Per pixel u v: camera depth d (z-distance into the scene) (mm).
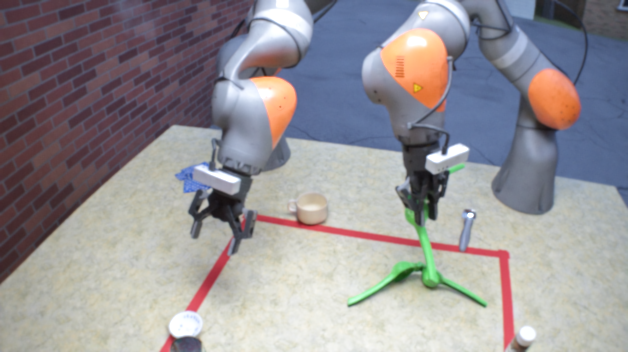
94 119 2126
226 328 809
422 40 614
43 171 1776
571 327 745
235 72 731
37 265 932
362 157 1413
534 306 816
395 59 638
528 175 1085
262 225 1104
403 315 833
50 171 1828
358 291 898
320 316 839
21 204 1641
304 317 837
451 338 770
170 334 786
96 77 2075
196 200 795
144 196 1222
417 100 650
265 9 779
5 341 714
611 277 856
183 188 1248
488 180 1280
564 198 1178
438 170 657
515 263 945
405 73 634
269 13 771
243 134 735
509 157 1153
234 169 754
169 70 2820
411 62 624
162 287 902
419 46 615
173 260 982
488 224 1085
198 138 1555
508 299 845
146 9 2391
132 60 2375
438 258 980
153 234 1067
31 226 1718
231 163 747
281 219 1125
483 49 952
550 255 957
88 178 2144
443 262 967
